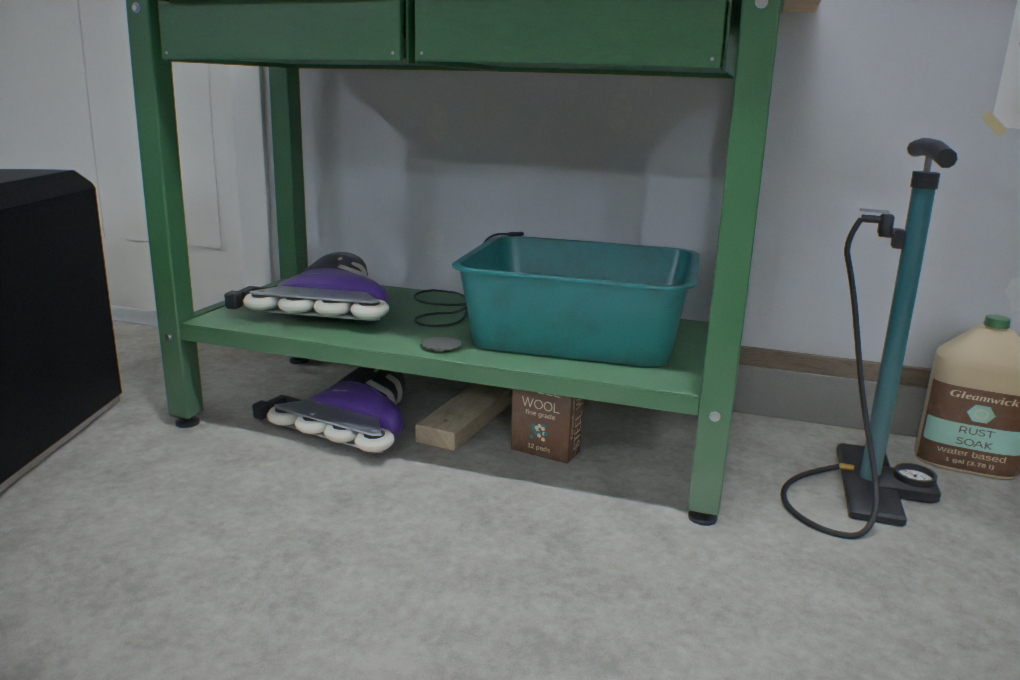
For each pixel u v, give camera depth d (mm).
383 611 1006
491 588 1062
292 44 1211
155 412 1587
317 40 1196
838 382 1601
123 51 2028
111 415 1565
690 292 1659
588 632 979
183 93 2008
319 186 1859
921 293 1516
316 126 1816
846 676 910
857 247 1529
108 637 932
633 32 1052
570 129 1637
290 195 1760
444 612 1009
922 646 962
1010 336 1366
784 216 1556
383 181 1804
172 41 1276
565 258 1565
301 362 1895
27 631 933
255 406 1514
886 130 1453
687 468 1425
